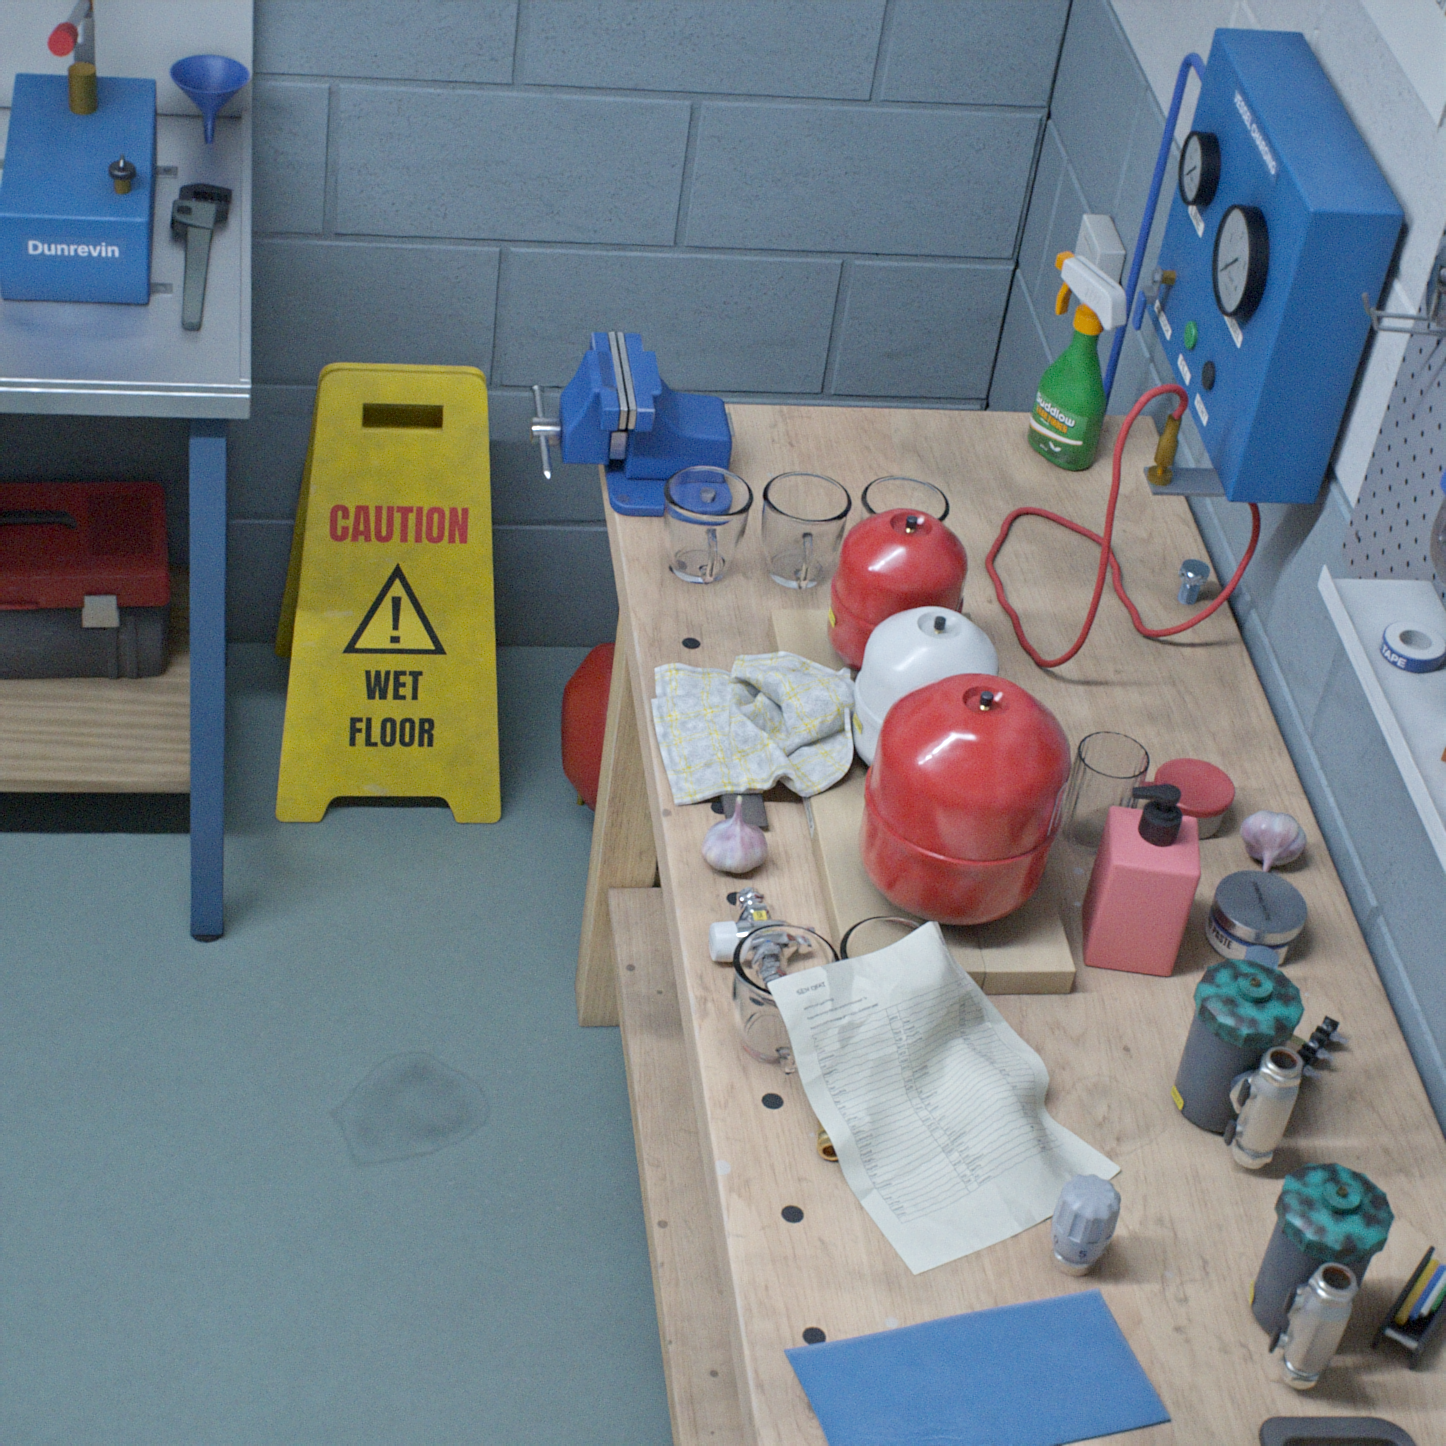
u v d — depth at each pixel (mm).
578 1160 3470
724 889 2574
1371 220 2541
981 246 3836
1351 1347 2257
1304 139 2623
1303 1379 2197
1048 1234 2310
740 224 3772
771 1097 2389
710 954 2502
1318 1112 2446
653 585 2899
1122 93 3404
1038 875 2487
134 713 3754
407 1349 3232
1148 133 3305
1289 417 2673
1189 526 3082
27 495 3787
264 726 4005
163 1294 3252
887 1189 2327
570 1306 3302
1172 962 2537
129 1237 3308
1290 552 2847
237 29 3479
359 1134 3463
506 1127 3497
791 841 2632
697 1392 2930
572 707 3725
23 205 3142
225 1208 3355
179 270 3281
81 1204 3336
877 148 3721
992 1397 2179
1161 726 2818
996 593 2943
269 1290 3273
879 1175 2334
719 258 3802
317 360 3835
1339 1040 2493
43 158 3222
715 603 2888
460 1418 3169
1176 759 2714
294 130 3609
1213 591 2997
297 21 3513
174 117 3541
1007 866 2434
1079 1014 2503
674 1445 2976
